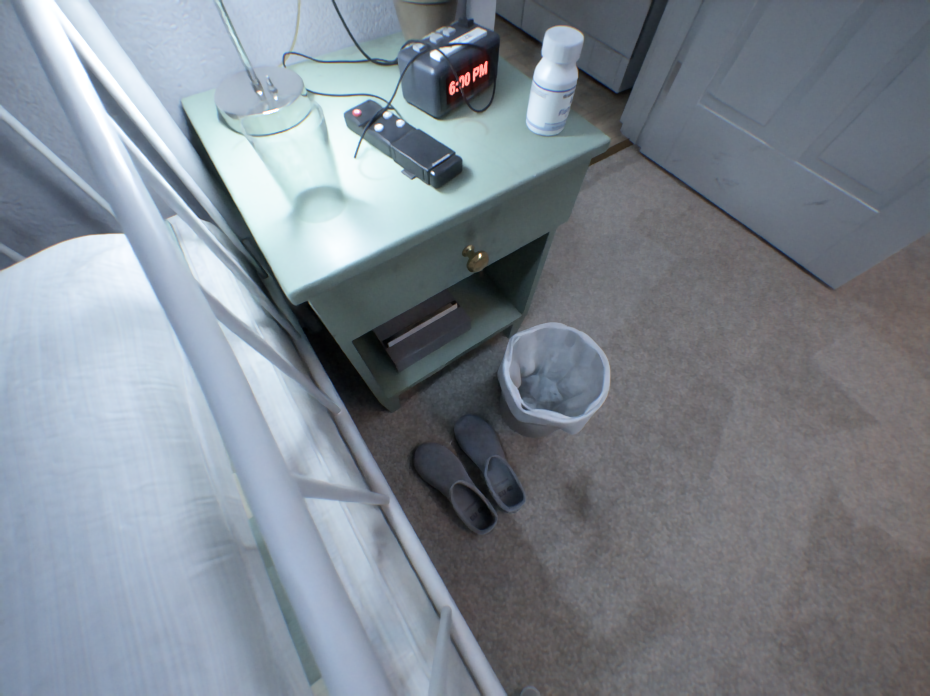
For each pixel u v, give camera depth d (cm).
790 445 87.5
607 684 66.3
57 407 25.3
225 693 20.5
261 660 22.8
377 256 36.5
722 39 98.2
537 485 82.2
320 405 49.1
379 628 31.6
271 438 17.9
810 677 67.1
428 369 81.1
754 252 115.8
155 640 20.5
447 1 46.3
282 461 17.5
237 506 30.3
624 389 93.4
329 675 13.6
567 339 75.6
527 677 66.6
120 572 21.5
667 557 76.1
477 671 38.1
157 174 29.0
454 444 86.1
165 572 22.3
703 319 103.7
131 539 22.6
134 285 34.2
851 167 91.0
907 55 74.8
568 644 69.0
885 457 86.5
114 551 22.0
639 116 133.2
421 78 42.5
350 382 92.7
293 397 42.1
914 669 67.7
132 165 21.9
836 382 95.4
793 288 109.5
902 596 73.3
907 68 75.4
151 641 20.4
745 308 105.7
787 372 96.5
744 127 105.6
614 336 100.5
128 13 40.2
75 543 21.9
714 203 123.9
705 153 117.6
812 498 81.9
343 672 13.6
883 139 83.8
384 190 40.3
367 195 39.9
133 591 21.3
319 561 15.4
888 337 102.2
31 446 23.9
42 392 25.6
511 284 84.5
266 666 22.8
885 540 78.1
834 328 103.2
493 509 75.4
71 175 45.3
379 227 37.7
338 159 42.5
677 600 72.6
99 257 33.6
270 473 16.6
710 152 116.2
